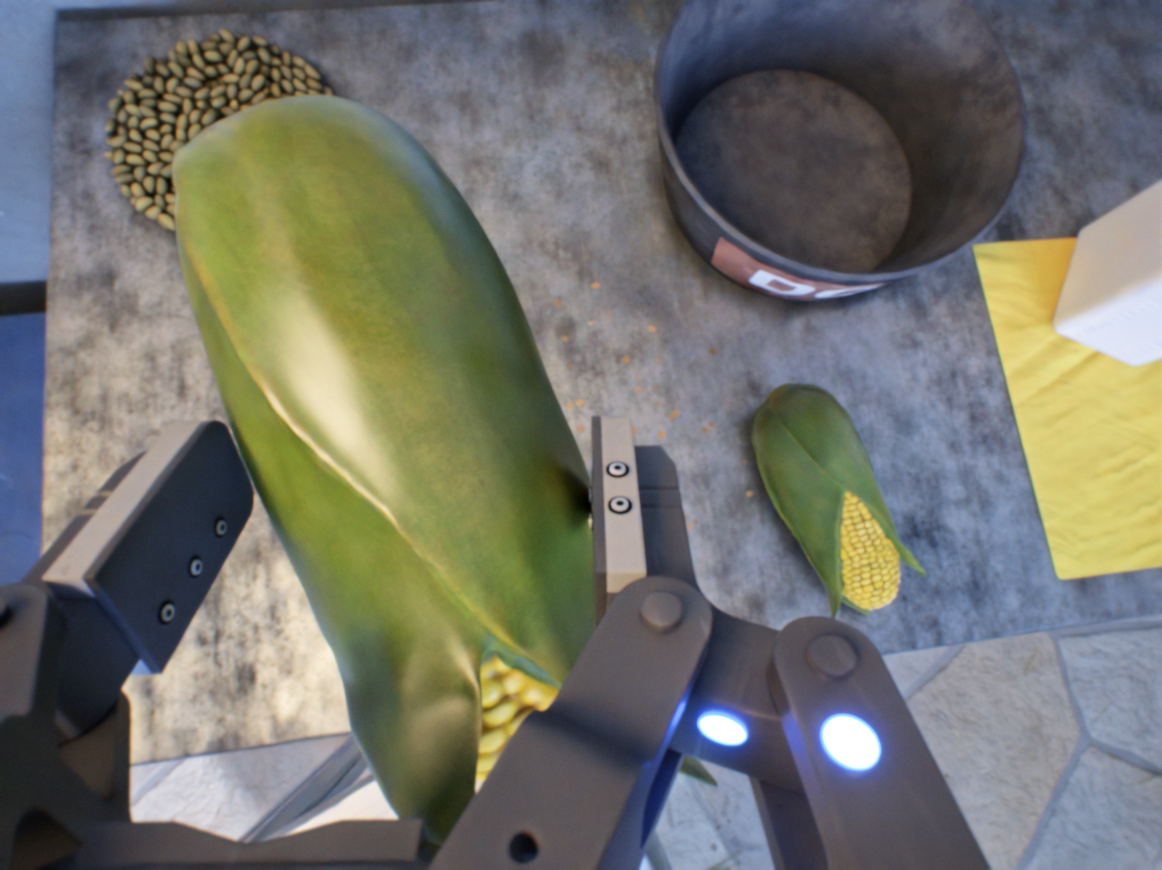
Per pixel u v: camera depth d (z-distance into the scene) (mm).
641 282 452
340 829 61
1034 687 1215
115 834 61
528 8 487
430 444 102
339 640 110
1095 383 460
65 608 86
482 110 468
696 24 415
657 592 78
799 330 453
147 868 58
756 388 443
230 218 107
